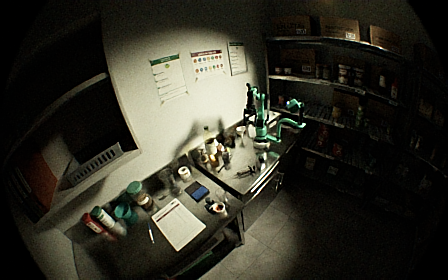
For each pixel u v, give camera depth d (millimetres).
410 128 462
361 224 961
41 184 213
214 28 891
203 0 714
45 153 309
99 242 494
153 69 721
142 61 655
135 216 714
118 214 684
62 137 403
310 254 949
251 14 1073
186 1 642
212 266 909
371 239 729
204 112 1112
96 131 570
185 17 704
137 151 540
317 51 1217
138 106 736
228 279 903
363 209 1099
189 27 760
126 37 521
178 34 734
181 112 967
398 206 663
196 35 822
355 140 1386
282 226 1319
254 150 1153
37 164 222
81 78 415
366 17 537
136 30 541
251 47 1237
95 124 556
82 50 353
